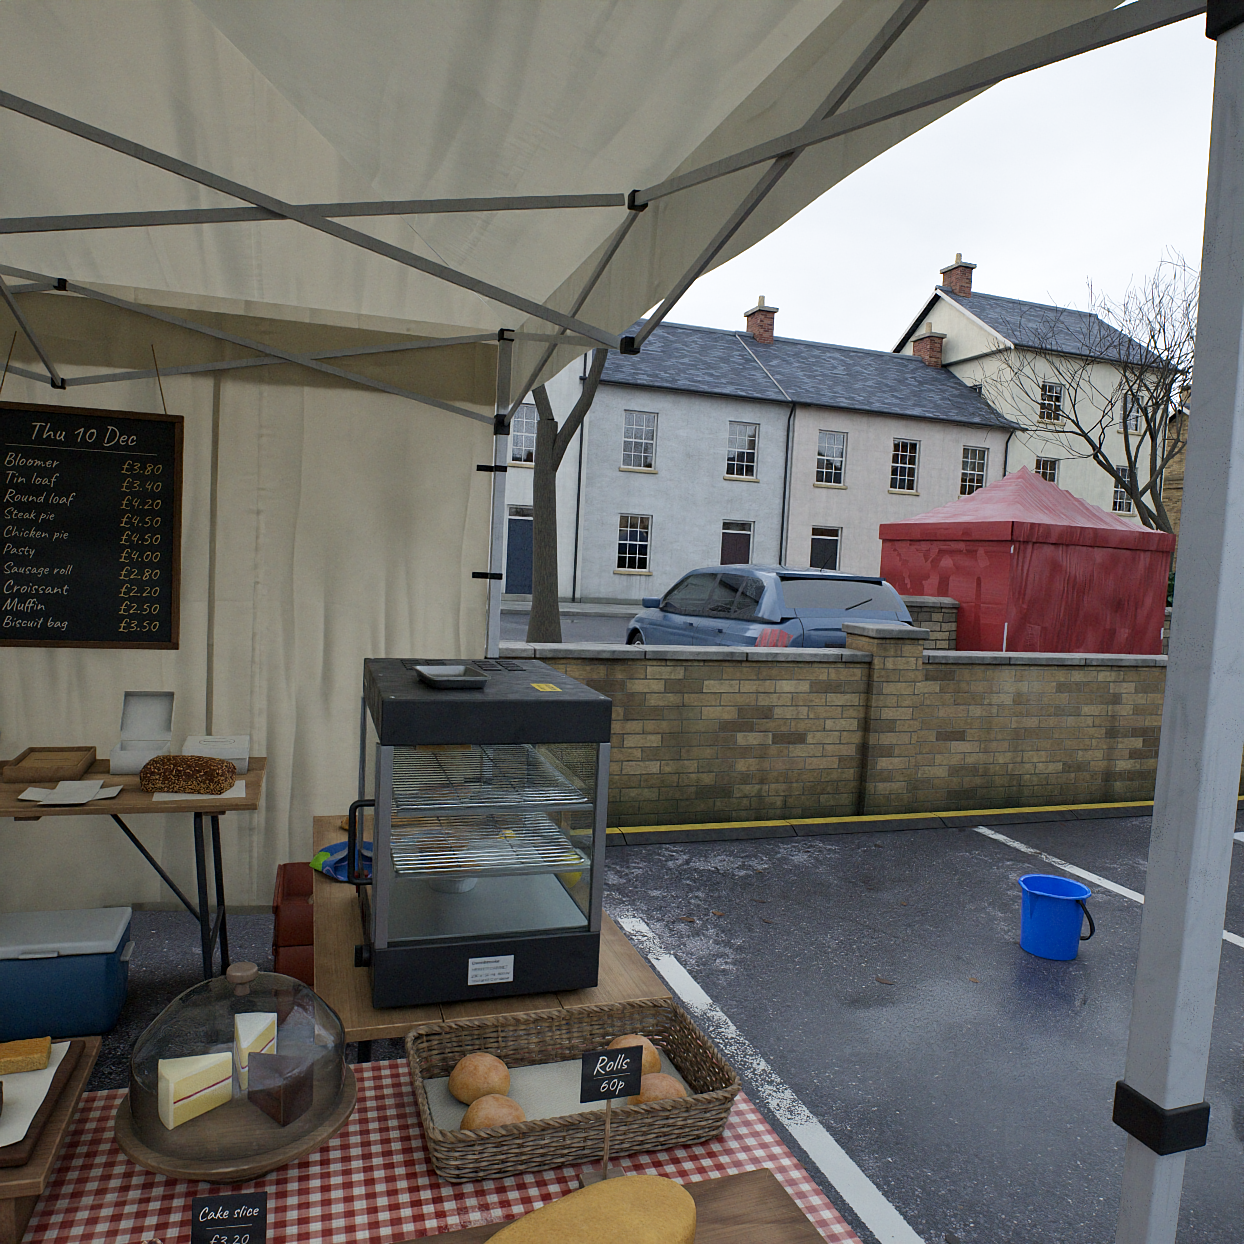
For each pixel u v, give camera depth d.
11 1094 1.048
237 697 3.263
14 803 2.514
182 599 3.192
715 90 1.615
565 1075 1.339
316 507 3.298
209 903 3.292
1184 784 0.707
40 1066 1.100
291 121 2.500
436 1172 1.123
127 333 3.060
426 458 3.412
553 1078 1.330
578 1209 0.913
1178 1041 0.709
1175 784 0.715
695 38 1.492
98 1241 0.974
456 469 3.448
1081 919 3.640
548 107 1.827
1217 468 0.688
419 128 2.130
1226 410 0.682
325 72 2.080
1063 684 5.958
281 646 3.293
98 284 3.034
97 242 2.801
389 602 3.416
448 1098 1.266
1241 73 0.672
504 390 3.430
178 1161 1.003
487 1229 1.008
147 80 2.302
